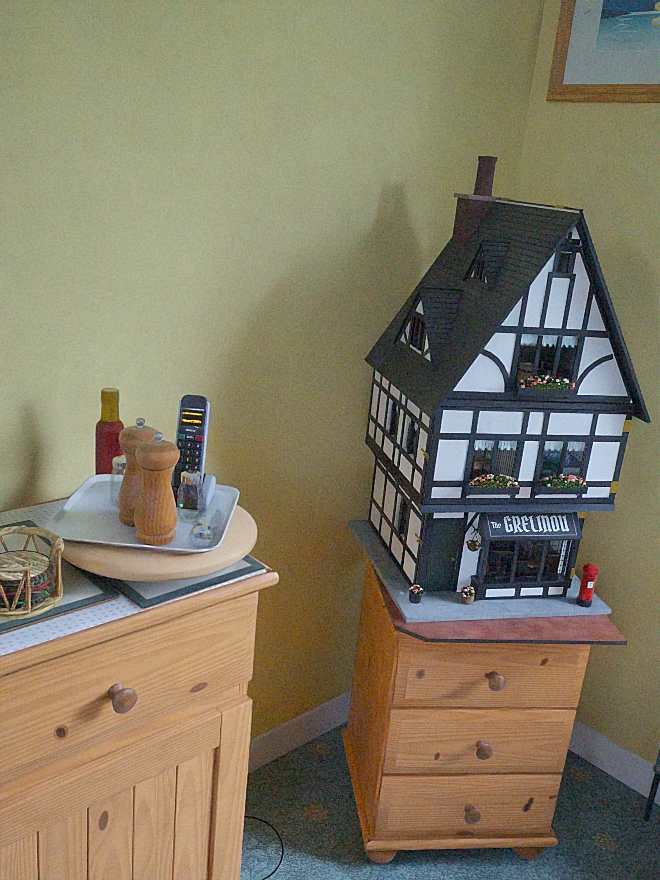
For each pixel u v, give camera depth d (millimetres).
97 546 1163
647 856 1947
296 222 1690
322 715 2232
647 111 1880
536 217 1584
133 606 1123
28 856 1126
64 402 1451
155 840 1287
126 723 1166
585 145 2002
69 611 1084
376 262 1884
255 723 2069
